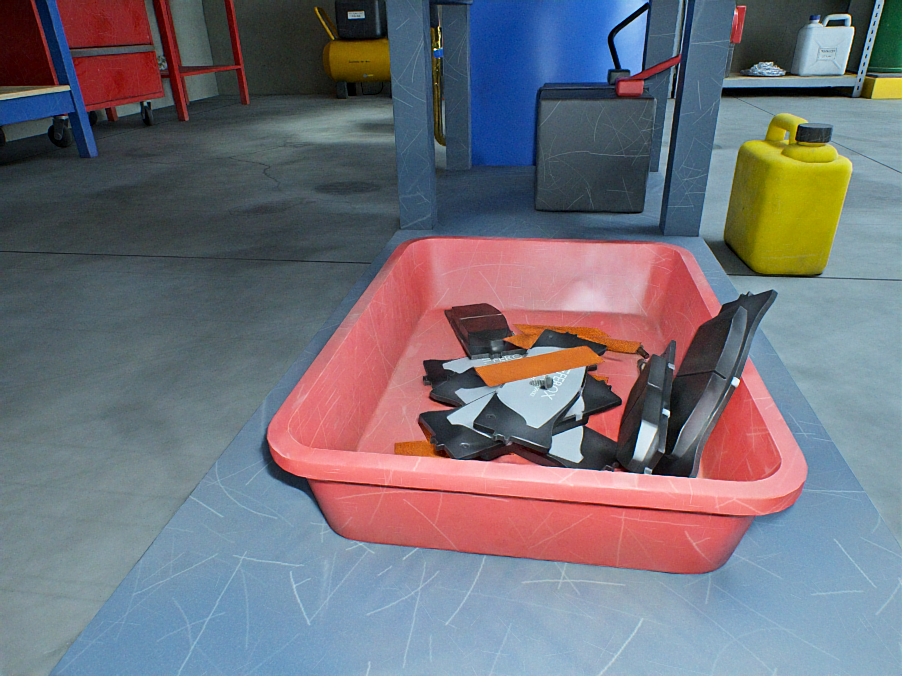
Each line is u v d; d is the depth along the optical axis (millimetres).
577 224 983
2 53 2289
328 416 424
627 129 971
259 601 352
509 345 565
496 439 400
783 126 1091
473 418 436
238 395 777
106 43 2559
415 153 924
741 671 308
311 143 2430
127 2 2671
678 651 318
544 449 391
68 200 1698
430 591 355
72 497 614
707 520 330
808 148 1000
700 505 309
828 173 999
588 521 344
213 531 402
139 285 1120
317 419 407
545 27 1343
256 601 352
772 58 3682
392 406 521
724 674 307
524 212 1052
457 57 1262
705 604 343
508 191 1184
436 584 360
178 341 916
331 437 425
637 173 999
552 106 973
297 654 322
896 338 872
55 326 972
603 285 663
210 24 4079
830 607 340
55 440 701
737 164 1169
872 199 1519
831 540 383
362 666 315
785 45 3643
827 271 1104
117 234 1404
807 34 3322
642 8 1172
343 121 2963
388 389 544
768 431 351
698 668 310
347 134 2608
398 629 334
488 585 358
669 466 410
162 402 767
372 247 1281
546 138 996
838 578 357
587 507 338
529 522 352
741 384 401
